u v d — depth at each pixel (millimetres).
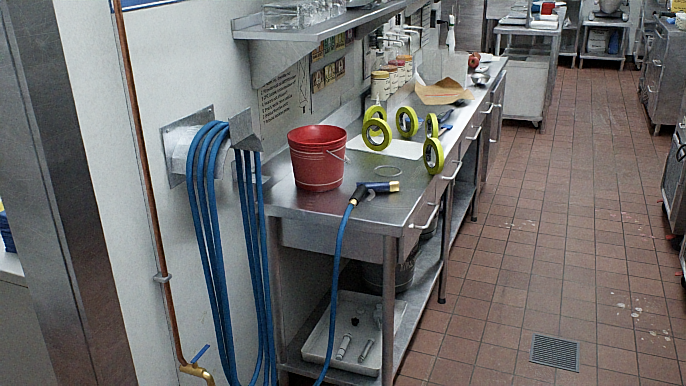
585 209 3644
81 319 1171
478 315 2663
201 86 1454
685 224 3026
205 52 1450
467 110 2606
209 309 1637
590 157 4475
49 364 1475
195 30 1398
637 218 3513
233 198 1678
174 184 1396
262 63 1638
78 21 1062
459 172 3499
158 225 1311
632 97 6050
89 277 1155
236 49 1583
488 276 2963
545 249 3199
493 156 3681
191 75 1409
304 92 2028
